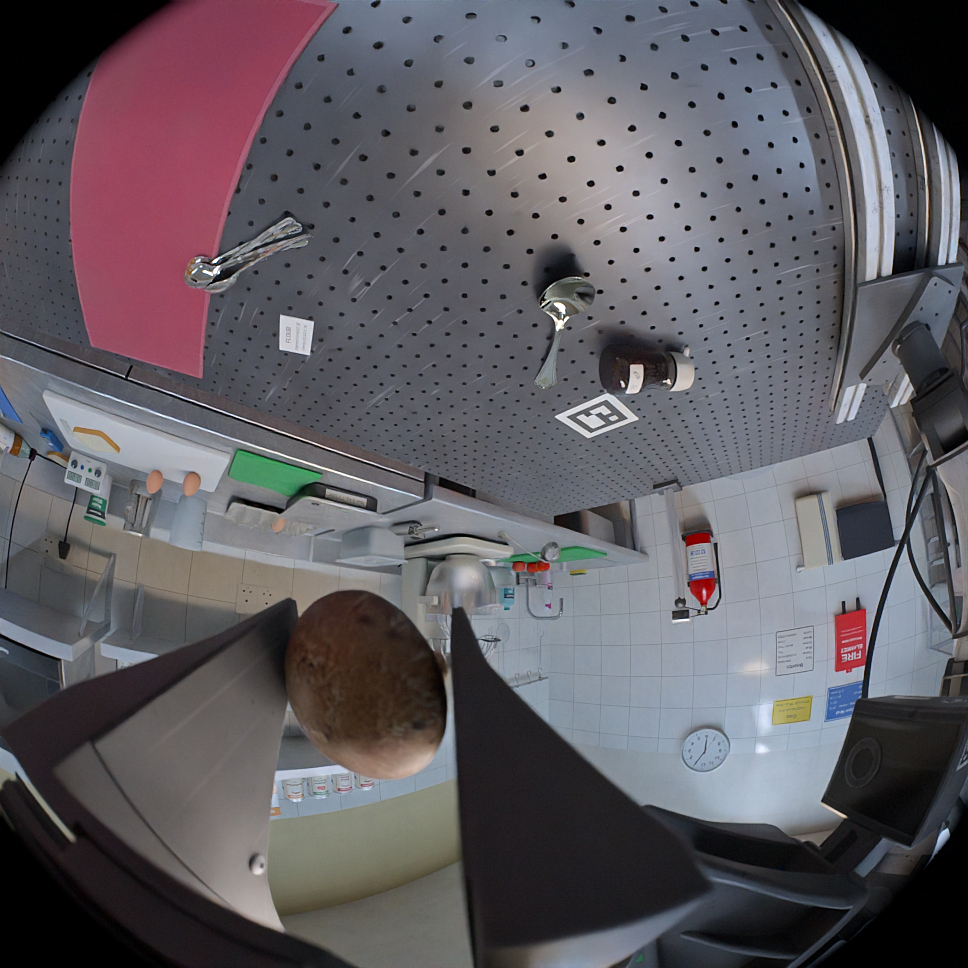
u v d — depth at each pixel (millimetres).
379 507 880
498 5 52
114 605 662
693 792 1290
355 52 78
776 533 1476
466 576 1169
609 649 1993
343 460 673
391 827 1110
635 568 2032
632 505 2037
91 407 341
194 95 60
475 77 108
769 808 920
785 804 863
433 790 1343
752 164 124
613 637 2000
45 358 220
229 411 510
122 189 97
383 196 194
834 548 1161
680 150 138
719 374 375
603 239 229
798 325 263
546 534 1159
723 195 161
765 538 1516
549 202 202
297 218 199
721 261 222
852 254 140
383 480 737
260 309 287
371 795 1119
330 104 114
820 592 1212
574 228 222
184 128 82
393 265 260
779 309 253
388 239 234
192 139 95
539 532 1130
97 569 640
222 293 254
